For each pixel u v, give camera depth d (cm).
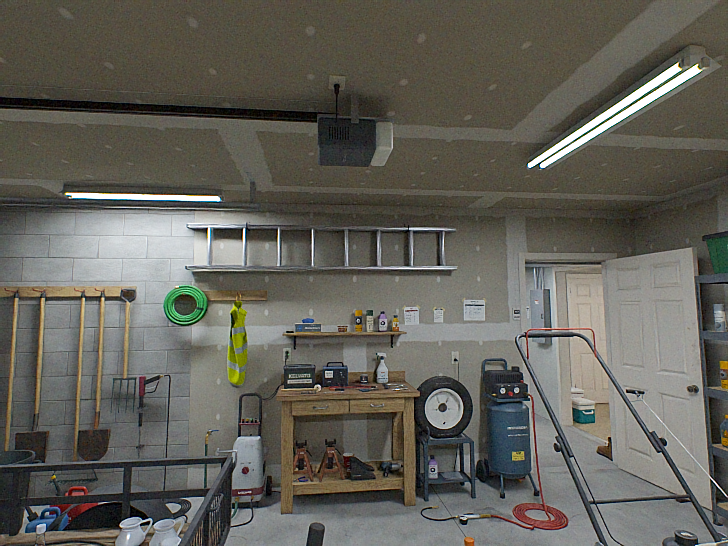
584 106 211.0
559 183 341.5
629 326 403.2
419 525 308.8
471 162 290.8
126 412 367.0
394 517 321.0
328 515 324.9
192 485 368.0
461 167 300.9
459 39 157.7
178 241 385.0
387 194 370.4
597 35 156.0
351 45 160.8
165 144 255.2
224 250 389.2
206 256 386.8
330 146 194.1
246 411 378.9
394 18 146.1
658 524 307.7
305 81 185.9
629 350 402.9
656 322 376.0
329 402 336.6
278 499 352.9
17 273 366.6
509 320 415.9
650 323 380.5
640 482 381.6
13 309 359.2
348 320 397.0
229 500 220.3
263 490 344.5
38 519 289.5
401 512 328.8
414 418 367.5
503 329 414.3
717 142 258.7
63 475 356.8
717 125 234.4
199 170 303.1
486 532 298.5
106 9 140.6
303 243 398.4
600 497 352.1
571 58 170.3
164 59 168.9
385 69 177.1
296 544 285.1
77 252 373.9
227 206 324.8
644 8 142.1
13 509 210.8
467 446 399.8
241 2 137.9
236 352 363.1
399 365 398.9
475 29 152.1
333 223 403.6
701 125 234.2
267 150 266.1
